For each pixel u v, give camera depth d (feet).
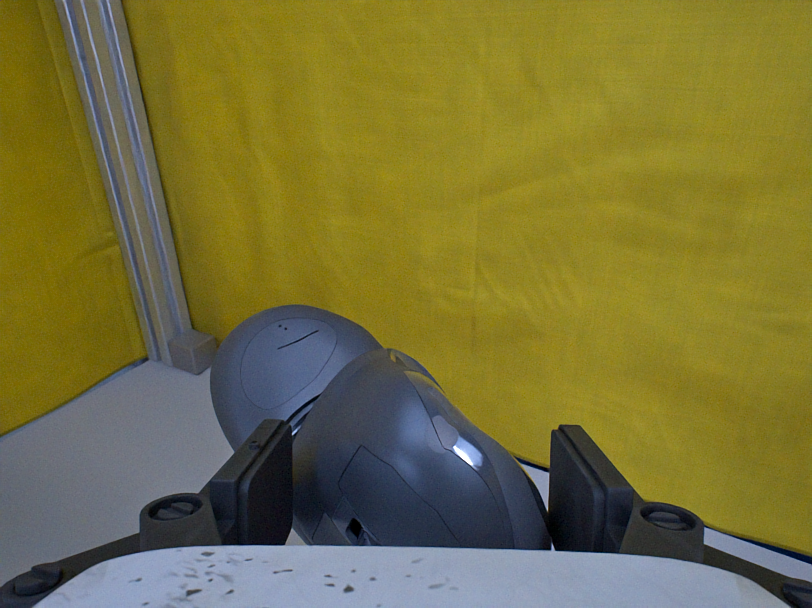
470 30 1.256
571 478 0.413
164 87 1.790
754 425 1.285
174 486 1.586
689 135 1.121
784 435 1.270
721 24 1.029
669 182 1.173
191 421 1.851
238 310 2.045
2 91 1.598
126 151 1.810
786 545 1.380
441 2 1.261
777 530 1.373
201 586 0.221
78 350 1.955
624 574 0.236
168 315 2.087
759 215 1.130
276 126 1.645
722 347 1.267
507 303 1.496
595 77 1.171
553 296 1.414
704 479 1.410
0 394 1.761
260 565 0.238
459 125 1.355
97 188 1.913
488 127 1.325
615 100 1.172
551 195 1.314
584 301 1.382
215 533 0.308
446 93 1.339
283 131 1.638
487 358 1.595
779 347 1.195
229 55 1.606
